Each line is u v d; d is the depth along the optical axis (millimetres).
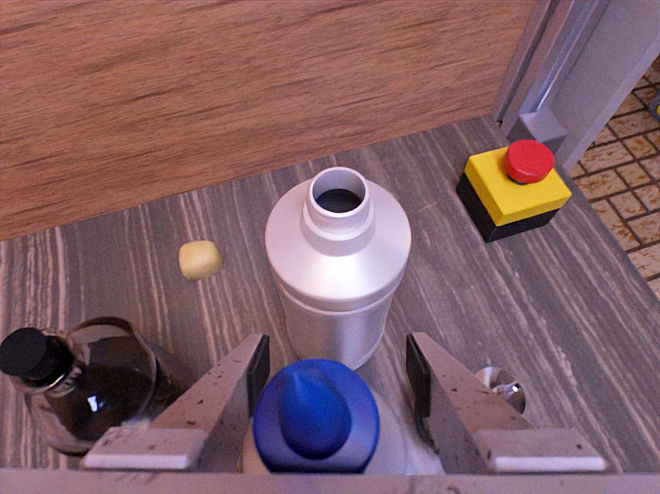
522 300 395
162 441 84
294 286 221
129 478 70
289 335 349
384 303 245
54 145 360
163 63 328
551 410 350
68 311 401
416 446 340
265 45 341
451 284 404
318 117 426
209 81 354
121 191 430
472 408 102
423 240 427
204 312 397
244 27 323
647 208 1457
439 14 366
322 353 314
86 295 408
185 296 405
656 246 1388
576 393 356
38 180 386
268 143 436
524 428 93
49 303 405
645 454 333
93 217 449
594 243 421
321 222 203
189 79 347
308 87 391
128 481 69
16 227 428
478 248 421
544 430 85
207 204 453
